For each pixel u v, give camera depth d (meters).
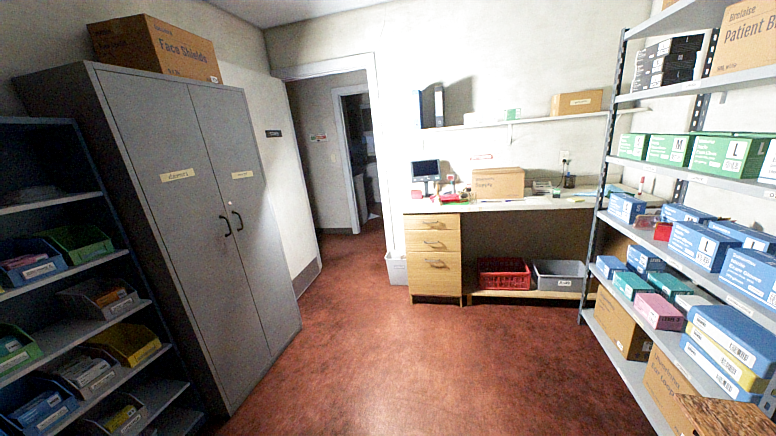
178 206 1.301
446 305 2.412
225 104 1.565
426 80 2.316
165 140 1.245
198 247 1.398
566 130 2.221
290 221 2.650
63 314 1.206
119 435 1.189
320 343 2.106
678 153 1.135
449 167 2.522
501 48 2.125
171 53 1.322
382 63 2.343
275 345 1.959
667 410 1.214
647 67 1.321
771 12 0.798
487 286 2.334
